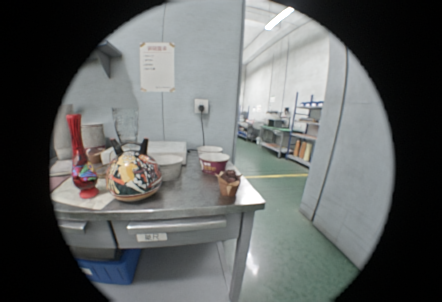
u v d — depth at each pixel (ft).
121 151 1.353
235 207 1.481
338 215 4.095
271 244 4.263
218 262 2.945
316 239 4.437
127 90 2.865
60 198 1.284
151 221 1.371
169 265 2.791
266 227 4.962
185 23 2.659
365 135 3.284
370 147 3.172
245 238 1.743
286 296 2.828
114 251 2.811
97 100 2.784
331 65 4.099
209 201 1.498
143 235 1.444
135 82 2.850
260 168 10.751
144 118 3.121
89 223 1.283
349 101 3.634
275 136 17.619
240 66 3.133
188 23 2.670
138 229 1.288
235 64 3.134
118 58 2.616
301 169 11.045
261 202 1.534
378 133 2.930
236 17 2.792
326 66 10.224
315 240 4.397
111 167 1.256
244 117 27.830
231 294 2.167
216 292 2.362
